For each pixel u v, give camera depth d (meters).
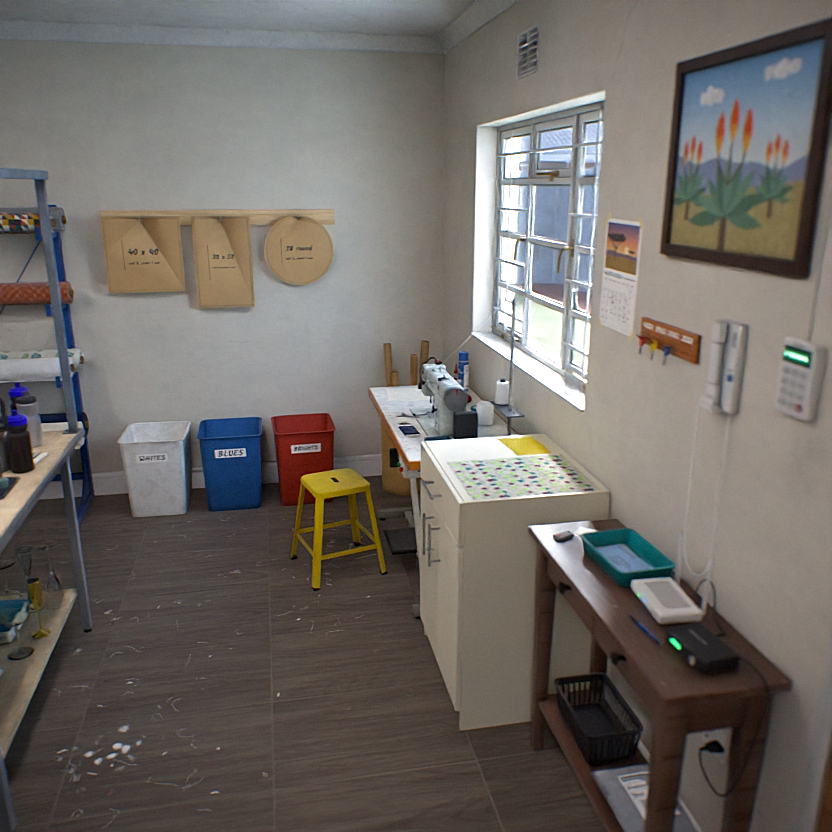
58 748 2.572
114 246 4.247
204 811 2.313
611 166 2.383
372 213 4.538
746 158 1.708
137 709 2.764
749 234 1.713
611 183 2.389
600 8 2.396
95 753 2.549
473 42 3.788
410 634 3.228
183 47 4.098
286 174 4.381
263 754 2.545
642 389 2.265
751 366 1.746
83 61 4.025
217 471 4.364
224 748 2.572
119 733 2.643
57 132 4.095
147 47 4.064
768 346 1.683
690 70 1.887
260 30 4.079
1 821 2.199
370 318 4.714
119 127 4.146
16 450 2.563
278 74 4.226
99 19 3.834
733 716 1.681
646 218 2.184
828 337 1.501
